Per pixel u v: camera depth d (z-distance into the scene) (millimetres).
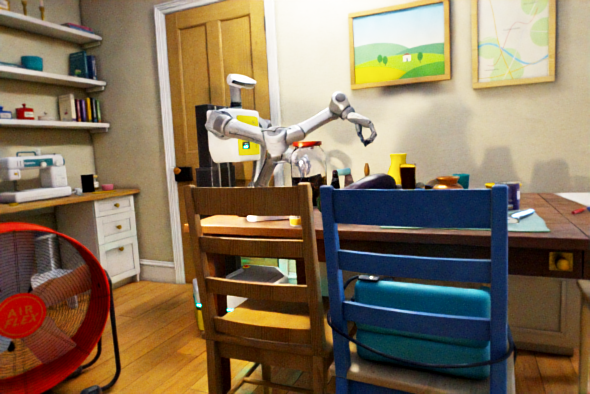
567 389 1572
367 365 989
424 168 2306
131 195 3148
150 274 3226
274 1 2549
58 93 3064
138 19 3000
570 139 2005
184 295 2865
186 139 2955
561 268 972
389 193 813
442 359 913
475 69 2120
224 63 2760
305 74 2525
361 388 973
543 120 2042
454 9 2145
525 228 1036
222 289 1152
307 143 1623
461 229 1068
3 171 2474
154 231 3178
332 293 934
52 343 1658
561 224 1074
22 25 2716
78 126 3001
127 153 3198
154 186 3124
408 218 807
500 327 782
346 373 970
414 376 931
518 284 1840
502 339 786
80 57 3069
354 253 888
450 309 892
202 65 2833
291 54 2547
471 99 2165
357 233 1130
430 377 923
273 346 1132
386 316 884
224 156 2163
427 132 2276
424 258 814
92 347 1672
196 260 1159
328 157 2529
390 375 940
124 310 2633
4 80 2708
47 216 2986
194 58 2853
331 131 2501
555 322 1796
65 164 3119
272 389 1678
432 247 1120
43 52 2955
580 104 1971
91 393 1640
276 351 1147
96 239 2876
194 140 2935
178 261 3097
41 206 2458
